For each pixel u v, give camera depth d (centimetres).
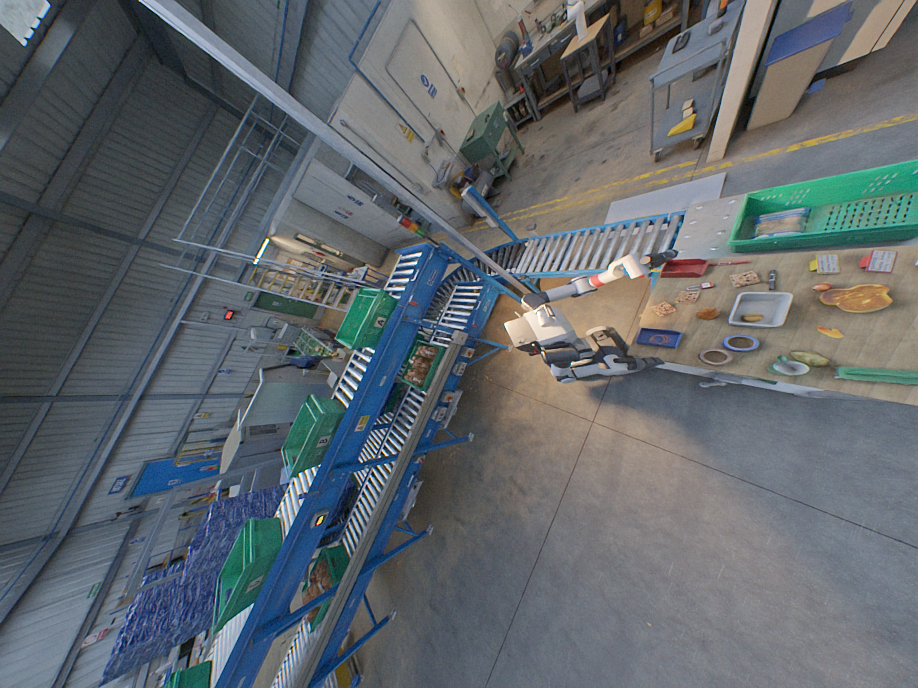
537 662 164.3
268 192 686.1
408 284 155.8
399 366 168.6
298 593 378.7
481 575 207.7
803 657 106.6
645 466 162.5
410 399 234.7
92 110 445.8
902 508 103.7
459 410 289.2
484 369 285.4
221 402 743.7
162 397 645.0
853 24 144.0
